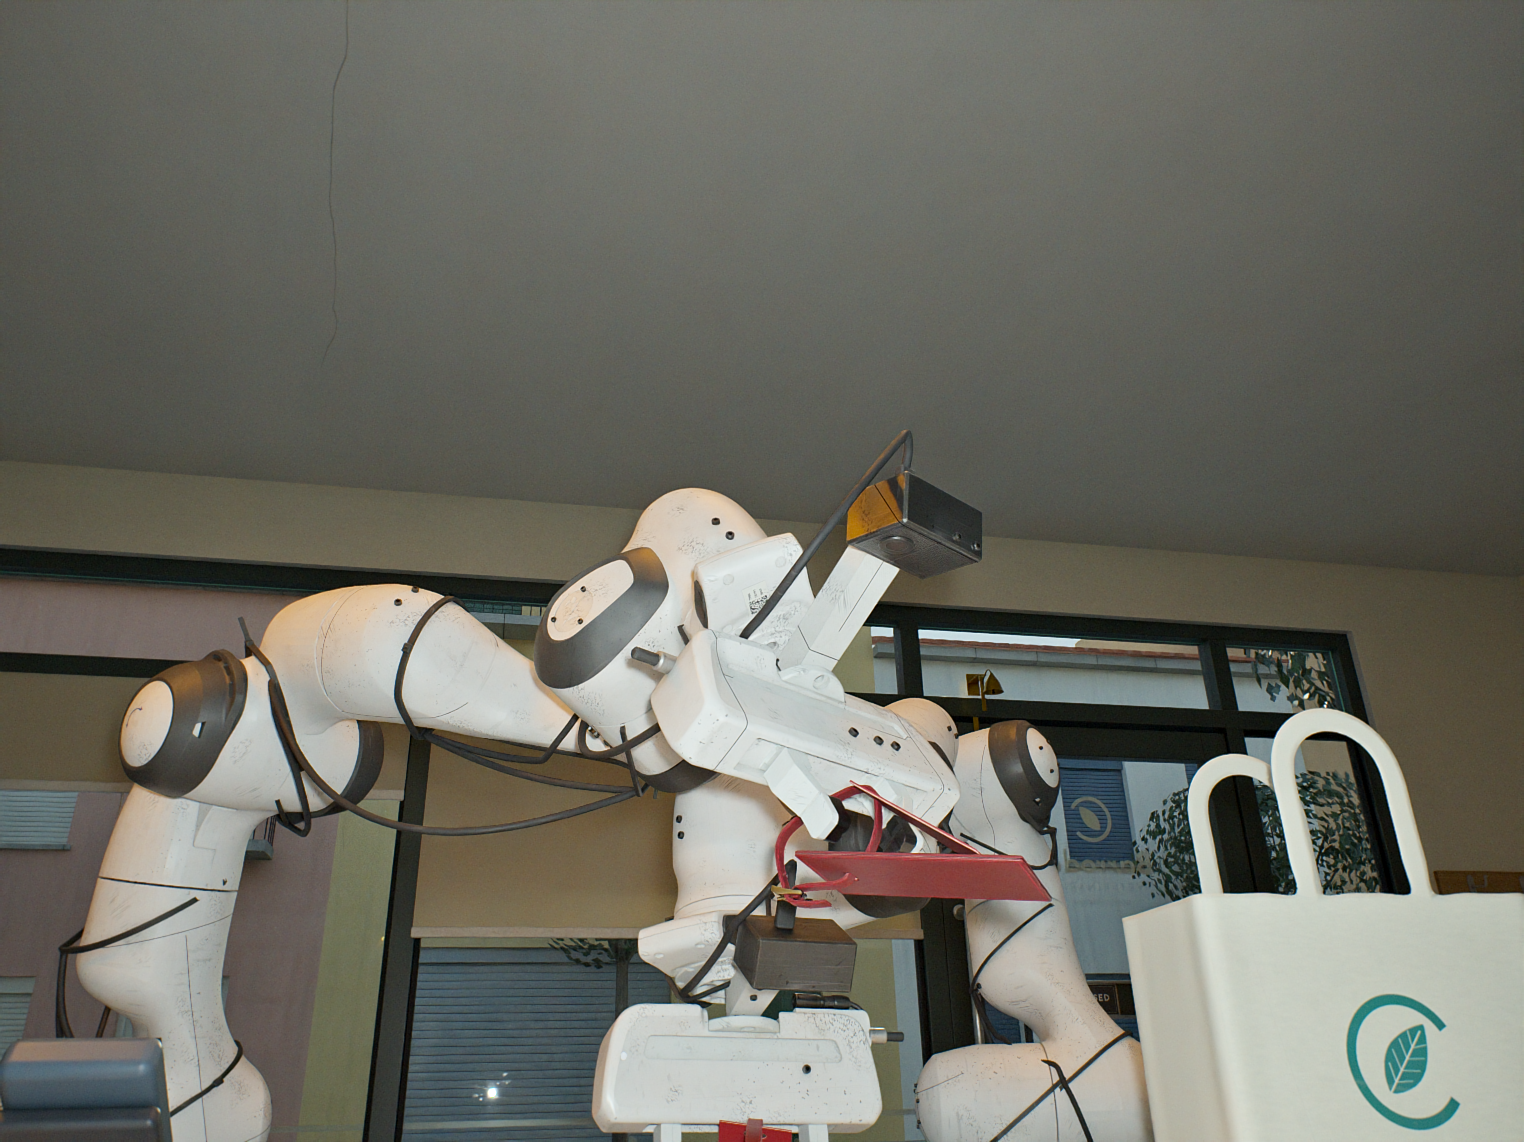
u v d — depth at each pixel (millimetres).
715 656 623
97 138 2113
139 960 929
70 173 2191
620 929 2923
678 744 590
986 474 3344
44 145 2126
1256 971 699
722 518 775
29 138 2110
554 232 2369
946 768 702
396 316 2611
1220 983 692
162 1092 652
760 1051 807
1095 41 1964
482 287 2525
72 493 3155
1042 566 3718
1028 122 2126
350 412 2971
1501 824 3674
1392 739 3722
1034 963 1176
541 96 2046
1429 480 3436
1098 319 2678
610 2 1874
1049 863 1247
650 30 1924
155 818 962
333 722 961
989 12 1906
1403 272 2545
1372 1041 691
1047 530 3690
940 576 3622
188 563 3168
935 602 3579
